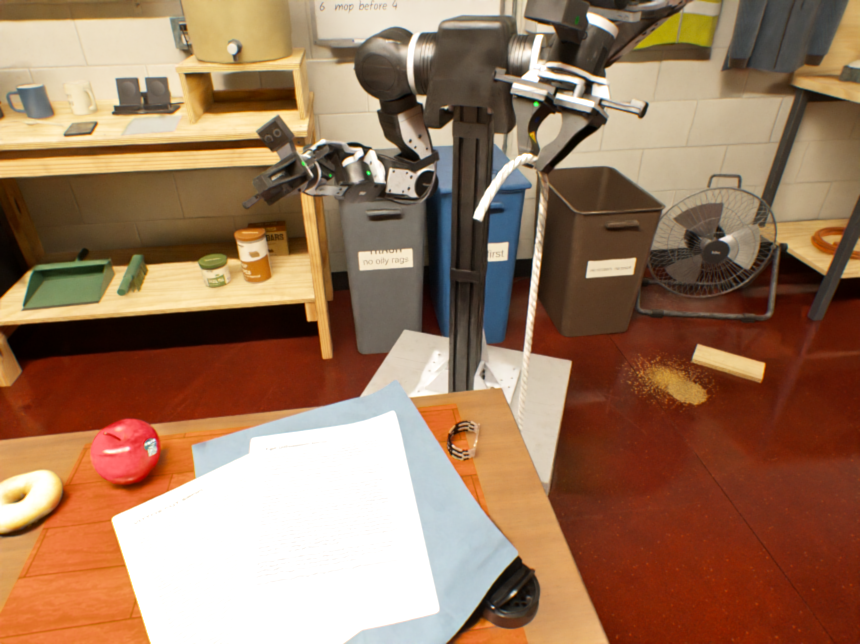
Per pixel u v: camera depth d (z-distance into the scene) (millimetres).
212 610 572
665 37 2131
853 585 1359
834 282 2268
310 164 824
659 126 2410
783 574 1386
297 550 630
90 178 2212
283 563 616
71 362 2165
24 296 2035
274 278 2135
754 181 2615
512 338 2276
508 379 1296
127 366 2140
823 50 2158
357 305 2057
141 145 1627
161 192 2278
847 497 1583
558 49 544
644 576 1385
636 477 1653
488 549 601
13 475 733
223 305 1976
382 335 2146
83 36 1954
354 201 1001
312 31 2026
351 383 2040
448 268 2022
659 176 2537
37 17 1907
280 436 784
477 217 533
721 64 2303
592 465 1695
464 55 843
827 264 2331
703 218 2271
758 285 2630
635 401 1941
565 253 2123
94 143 1580
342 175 966
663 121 2401
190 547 635
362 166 974
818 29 2138
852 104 2474
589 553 1441
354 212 1847
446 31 834
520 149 586
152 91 1838
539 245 657
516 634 550
